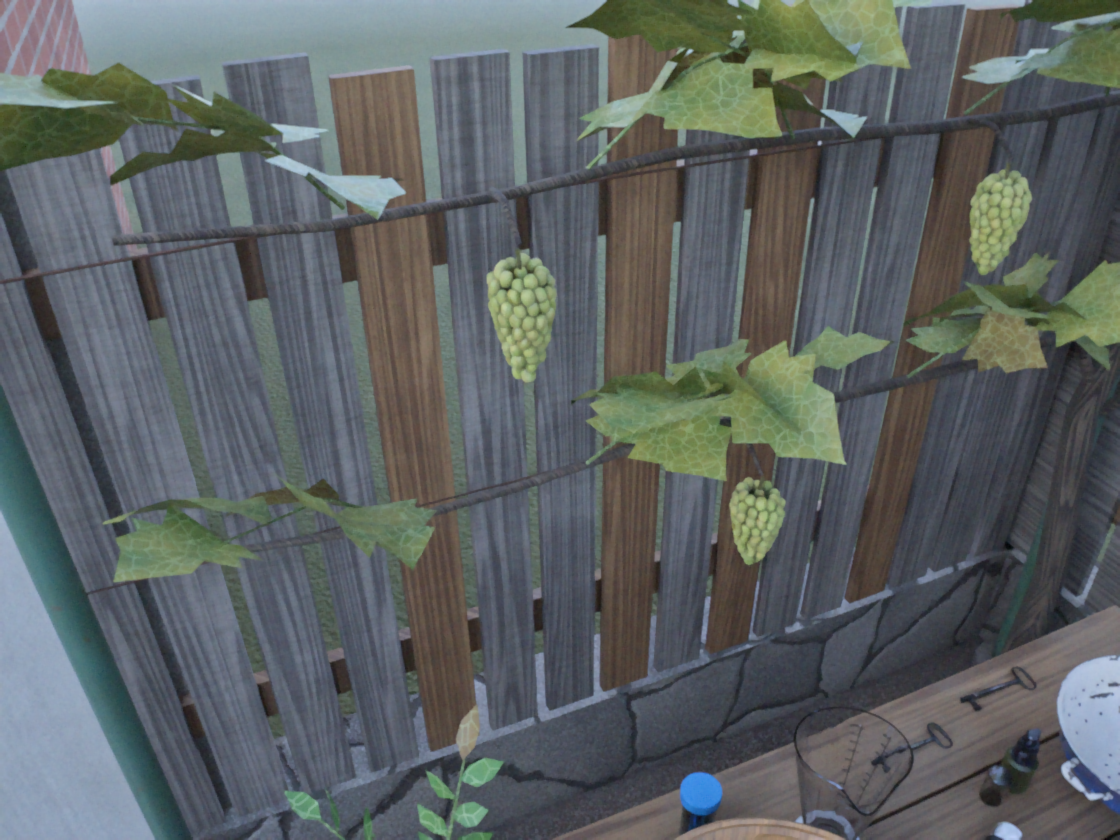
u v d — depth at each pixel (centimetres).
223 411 115.1
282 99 98.9
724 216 130.0
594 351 133.3
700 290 135.1
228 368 112.5
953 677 120.6
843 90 126.9
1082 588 193.2
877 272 147.5
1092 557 187.7
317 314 113.5
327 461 125.0
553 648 163.6
